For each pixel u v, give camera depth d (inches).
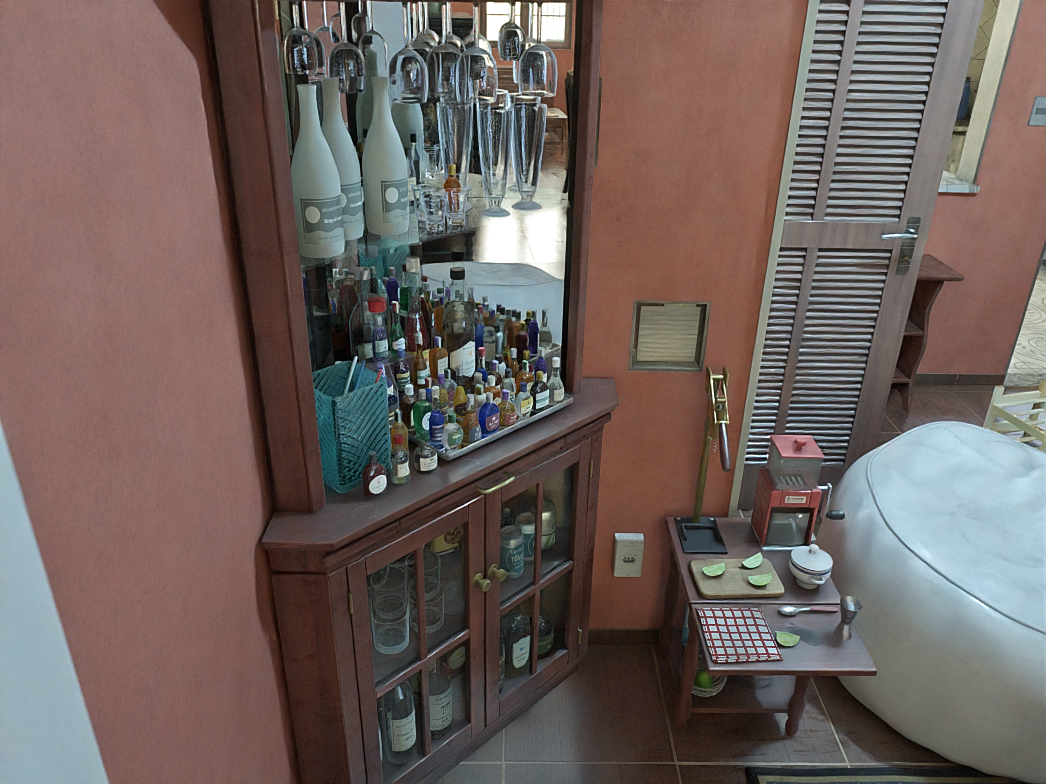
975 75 253.93
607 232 73.33
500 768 79.63
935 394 156.77
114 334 35.25
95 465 33.79
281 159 47.44
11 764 15.85
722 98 68.39
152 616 39.41
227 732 50.25
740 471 84.53
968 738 76.89
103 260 34.21
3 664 15.56
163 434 40.37
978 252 148.84
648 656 93.43
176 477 42.02
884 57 92.97
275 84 45.71
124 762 36.73
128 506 36.77
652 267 74.84
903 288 104.99
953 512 83.52
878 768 80.17
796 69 67.46
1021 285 151.77
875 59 92.95
